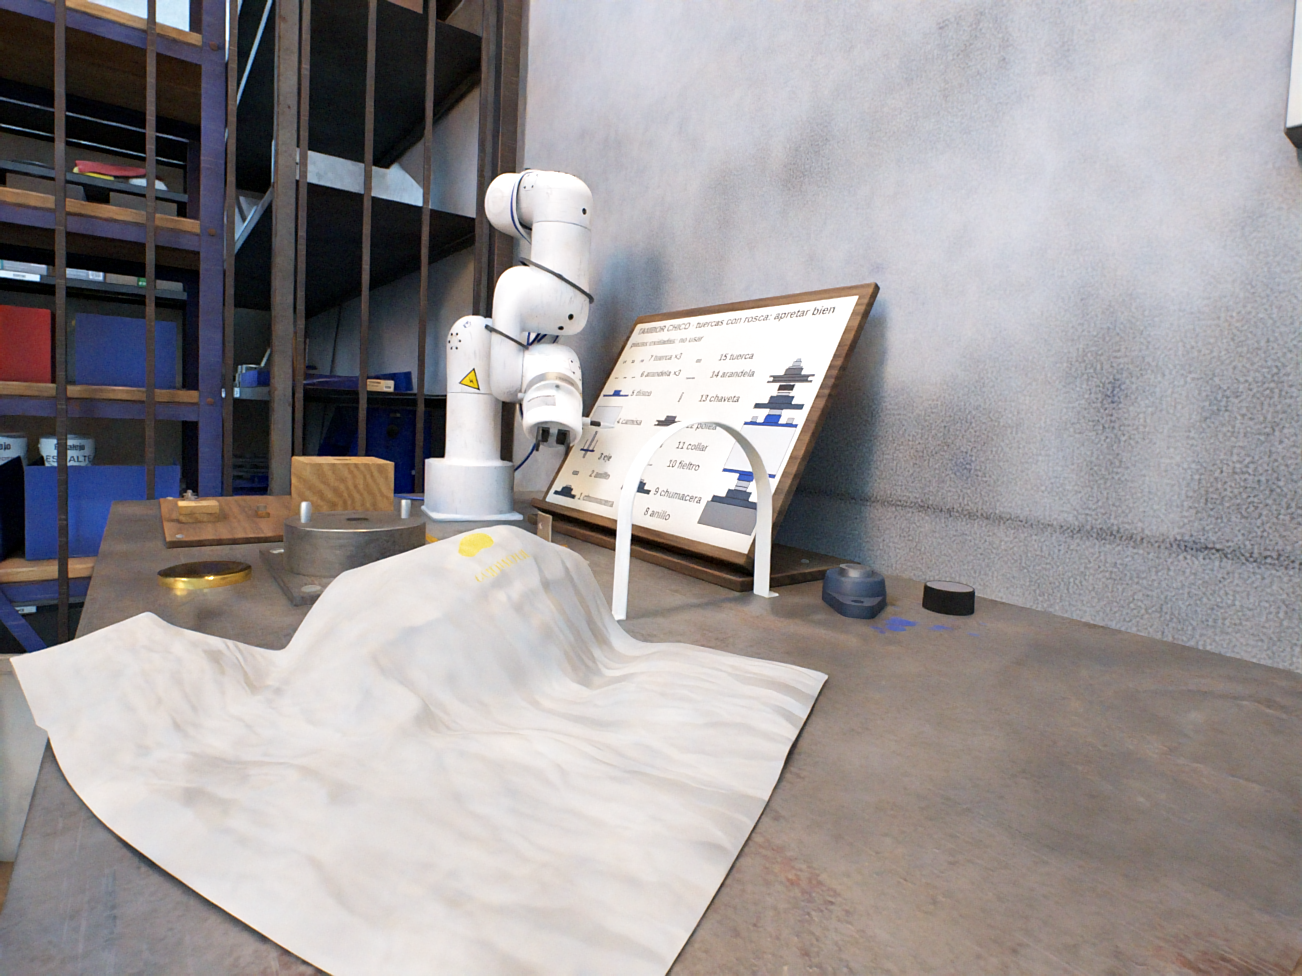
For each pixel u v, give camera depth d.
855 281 0.809
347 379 1.568
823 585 0.642
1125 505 0.585
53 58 1.234
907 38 0.751
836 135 0.829
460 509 0.996
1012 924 0.225
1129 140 0.581
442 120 1.910
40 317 1.208
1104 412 0.598
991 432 0.679
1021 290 0.655
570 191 0.909
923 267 0.738
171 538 0.721
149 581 0.586
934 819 0.285
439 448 1.922
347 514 0.682
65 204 1.056
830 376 0.721
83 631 0.456
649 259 1.134
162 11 3.092
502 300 0.909
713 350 0.898
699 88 1.032
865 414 0.799
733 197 0.974
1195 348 0.545
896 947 0.213
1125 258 0.584
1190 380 0.548
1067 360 0.622
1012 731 0.374
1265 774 0.337
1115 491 0.591
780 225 0.903
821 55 0.847
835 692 0.419
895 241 0.765
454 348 1.006
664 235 1.102
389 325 2.308
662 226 1.106
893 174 0.767
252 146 2.258
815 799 0.297
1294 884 0.252
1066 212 0.622
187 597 0.546
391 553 0.619
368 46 1.296
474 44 1.562
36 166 2.550
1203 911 0.235
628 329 1.183
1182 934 0.223
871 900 0.234
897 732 0.367
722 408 0.822
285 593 0.567
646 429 0.915
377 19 1.477
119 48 1.188
